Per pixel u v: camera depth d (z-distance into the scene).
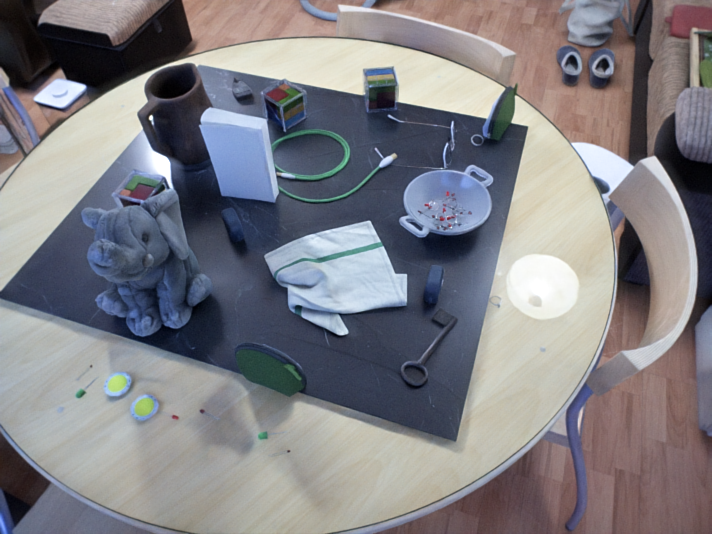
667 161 1.454
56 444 0.817
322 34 2.878
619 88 2.544
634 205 1.129
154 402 0.845
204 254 1.018
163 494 0.770
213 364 0.880
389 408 0.829
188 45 2.841
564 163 1.159
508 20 2.922
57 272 0.999
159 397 0.859
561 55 2.634
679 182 1.448
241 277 0.984
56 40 2.407
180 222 0.897
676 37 1.984
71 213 1.088
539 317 0.932
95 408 0.850
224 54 1.435
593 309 0.939
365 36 1.522
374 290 0.958
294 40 1.469
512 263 1.002
